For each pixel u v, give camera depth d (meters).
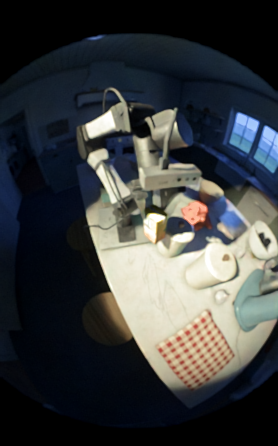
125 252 0.479
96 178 0.801
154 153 0.201
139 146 0.201
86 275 1.272
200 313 0.336
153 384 0.518
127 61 0.552
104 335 0.472
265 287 0.270
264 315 0.172
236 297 0.339
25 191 2.309
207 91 1.010
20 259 1.276
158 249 0.486
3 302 0.635
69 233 0.839
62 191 2.191
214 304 0.350
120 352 0.791
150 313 0.346
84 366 0.628
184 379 0.166
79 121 1.608
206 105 1.331
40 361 0.501
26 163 3.897
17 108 0.579
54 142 1.703
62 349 0.711
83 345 0.795
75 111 1.389
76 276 1.253
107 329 0.495
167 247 0.419
